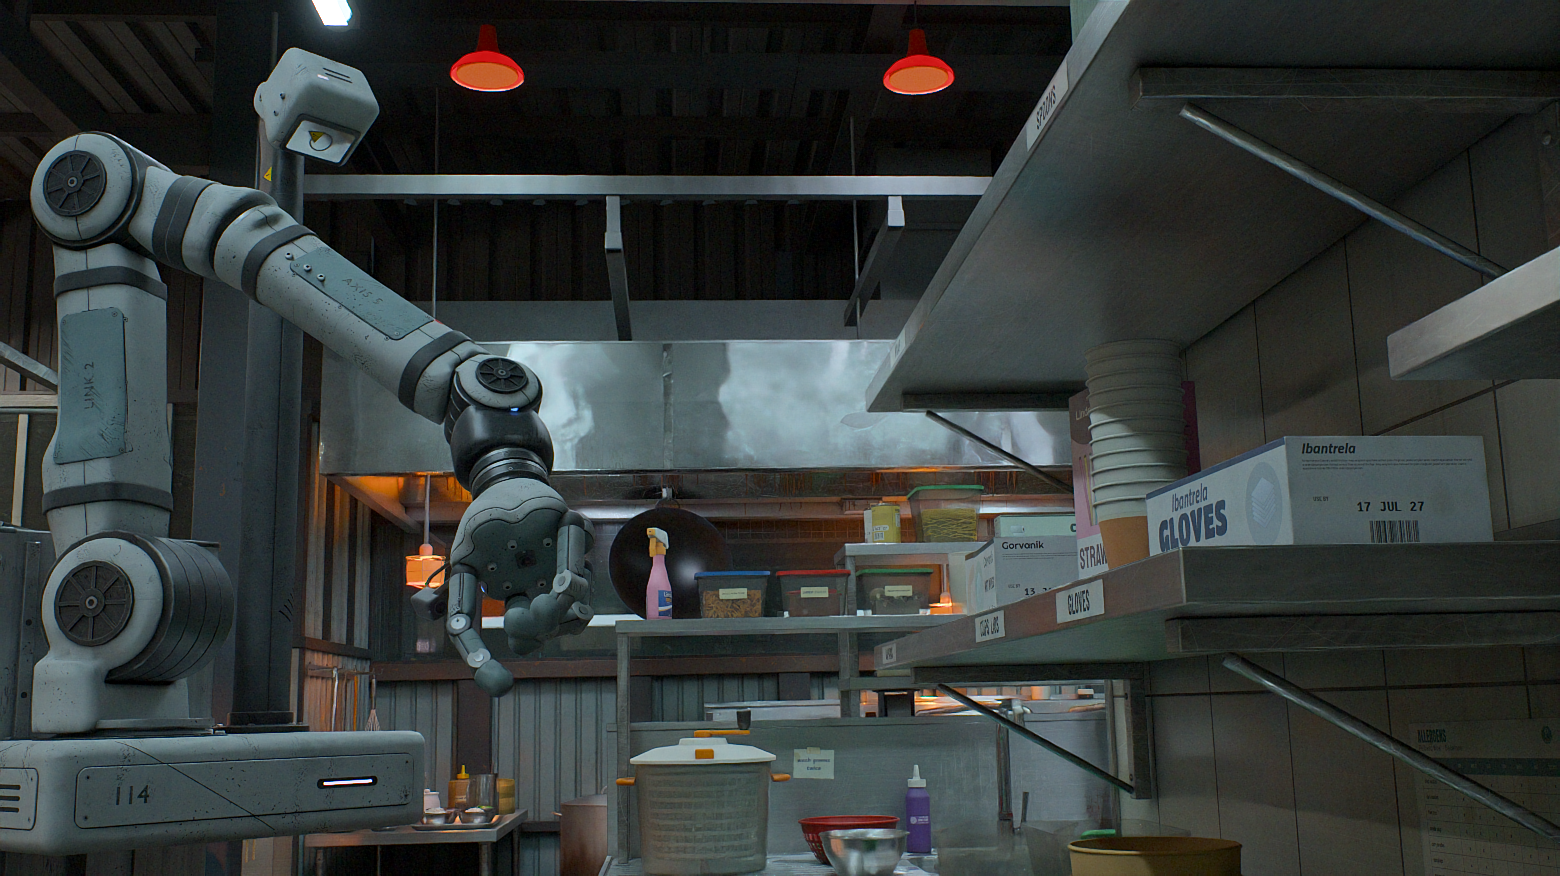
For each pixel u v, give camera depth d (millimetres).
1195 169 1085
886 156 6444
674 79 4877
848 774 3724
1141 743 1780
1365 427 1226
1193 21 848
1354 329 1244
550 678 6672
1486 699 1048
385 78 4819
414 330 1209
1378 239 1201
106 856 1291
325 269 1232
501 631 9013
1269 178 1107
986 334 1554
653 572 3655
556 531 1088
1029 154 1055
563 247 7013
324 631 5809
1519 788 1006
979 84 4972
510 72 4304
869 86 4968
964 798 3734
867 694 6759
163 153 4408
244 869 5866
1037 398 1847
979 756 3755
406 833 5278
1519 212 1001
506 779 6291
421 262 6952
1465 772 1075
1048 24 5134
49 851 1060
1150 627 960
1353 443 857
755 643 9107
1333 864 1294
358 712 6305
